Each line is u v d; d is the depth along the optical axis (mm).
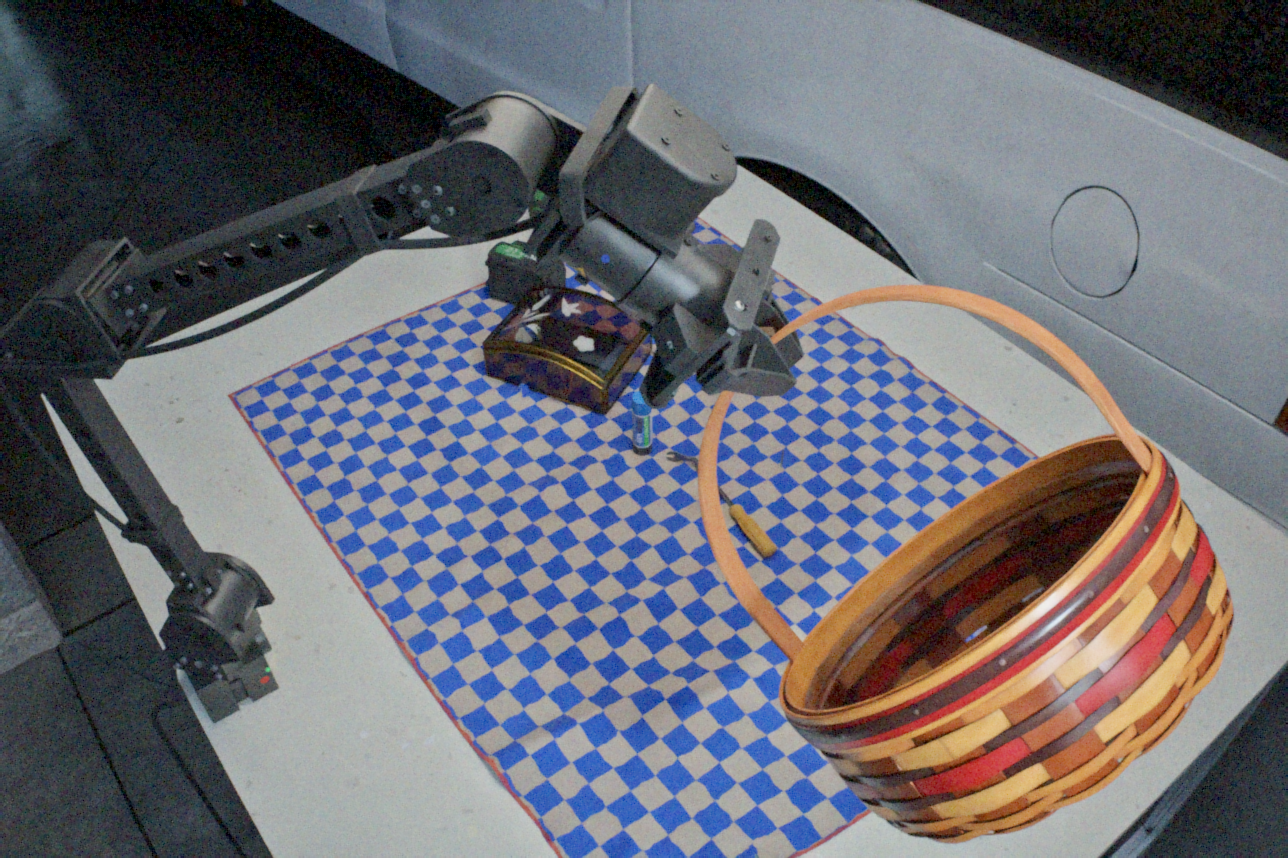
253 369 1604
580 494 1422
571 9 2316
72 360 819
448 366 1600
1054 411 1525
